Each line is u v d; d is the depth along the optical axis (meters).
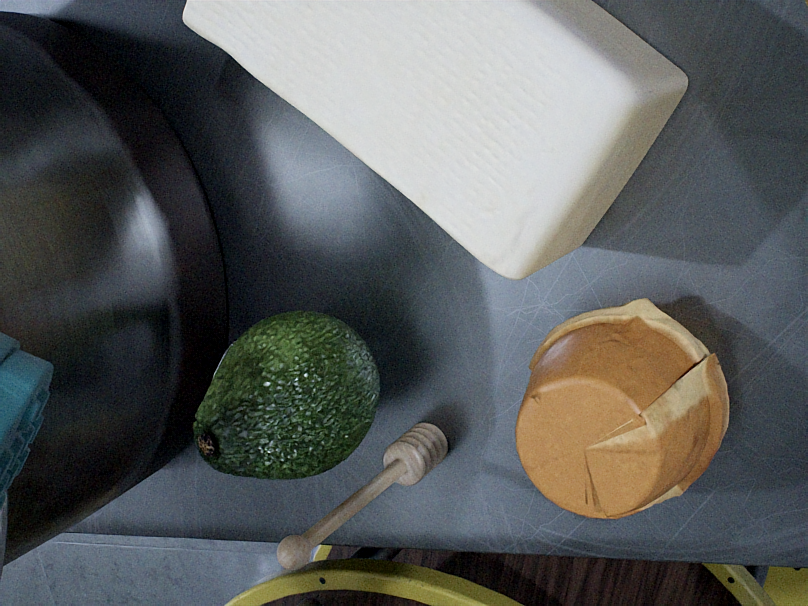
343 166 0.400
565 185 0.271
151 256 0.393
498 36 0.267
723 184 0.326
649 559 0.380
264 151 0.418
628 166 0.315
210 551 1.799
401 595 0.698
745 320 0.335
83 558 2.005
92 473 0.395
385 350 0.415
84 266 0.362
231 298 0.452
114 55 0.446
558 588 0.902
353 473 0.444
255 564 1.748
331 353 0.371
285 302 0.436
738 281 0.333
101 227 0.371
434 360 0.404
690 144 0.328
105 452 0.395
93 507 0.428
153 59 0.435
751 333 0.335
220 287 0.434
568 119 0.264
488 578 0.939
